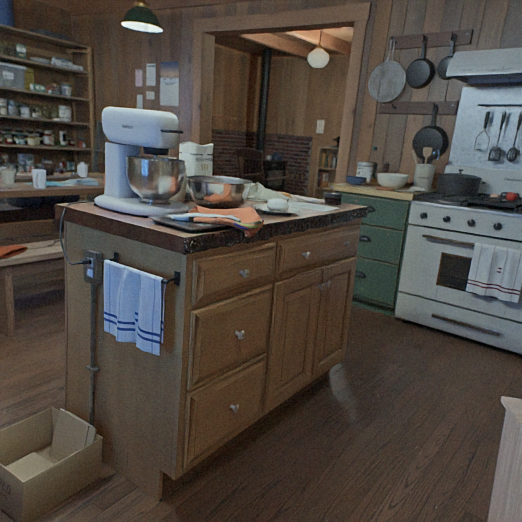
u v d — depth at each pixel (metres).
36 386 2.338
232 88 8.601
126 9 5.497
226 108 8.577
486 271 2.977
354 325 3.357
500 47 3.439
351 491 1.805
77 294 1.811
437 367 2.841
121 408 1.750
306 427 2.151
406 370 2.767
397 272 3.417
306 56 7.701
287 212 1.890
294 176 8.914
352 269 2.374
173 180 1.669
